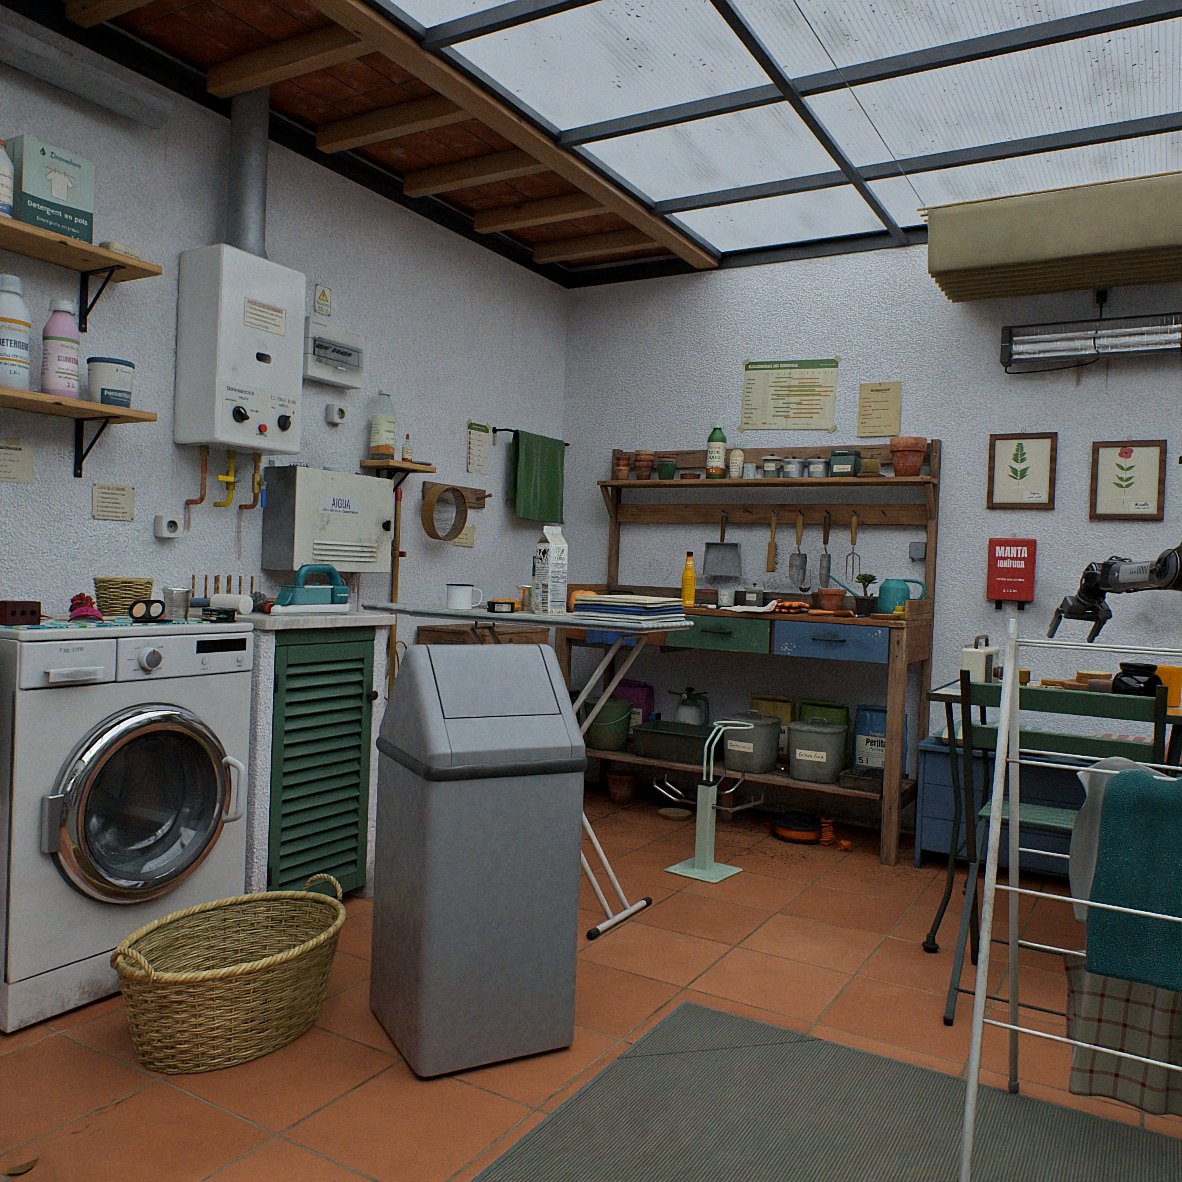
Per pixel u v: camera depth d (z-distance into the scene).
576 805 2.064
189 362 2.915
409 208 3.808
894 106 2.967
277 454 3.146
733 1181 1.649
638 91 2.938
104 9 2.527
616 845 3.659
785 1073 2.016
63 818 2.075
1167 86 2.782
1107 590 2.535
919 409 3.975
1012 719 1.737
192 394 2.907
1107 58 2.649
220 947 2.277
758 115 3.061
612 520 4.621
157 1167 1.631
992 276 3.494
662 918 2.904
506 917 1.995
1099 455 3.630
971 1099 1.490
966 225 3.399
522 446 4.388
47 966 2.095
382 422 3.612
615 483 4.465
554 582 2.907
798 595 4.143
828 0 2.435
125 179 2.794
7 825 2.033
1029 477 3.752
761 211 3.868
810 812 4.190
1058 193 3.252
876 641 3.548
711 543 4.346
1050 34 2.478
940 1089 1.975
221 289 2.854
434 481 4.018
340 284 3.525
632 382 4.641
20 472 2.570
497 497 4.397
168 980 1.868
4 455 2.534
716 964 2.577
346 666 2.861
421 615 3.041
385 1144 1.723
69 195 2.529
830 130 3.144
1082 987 1.824
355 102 3.153
